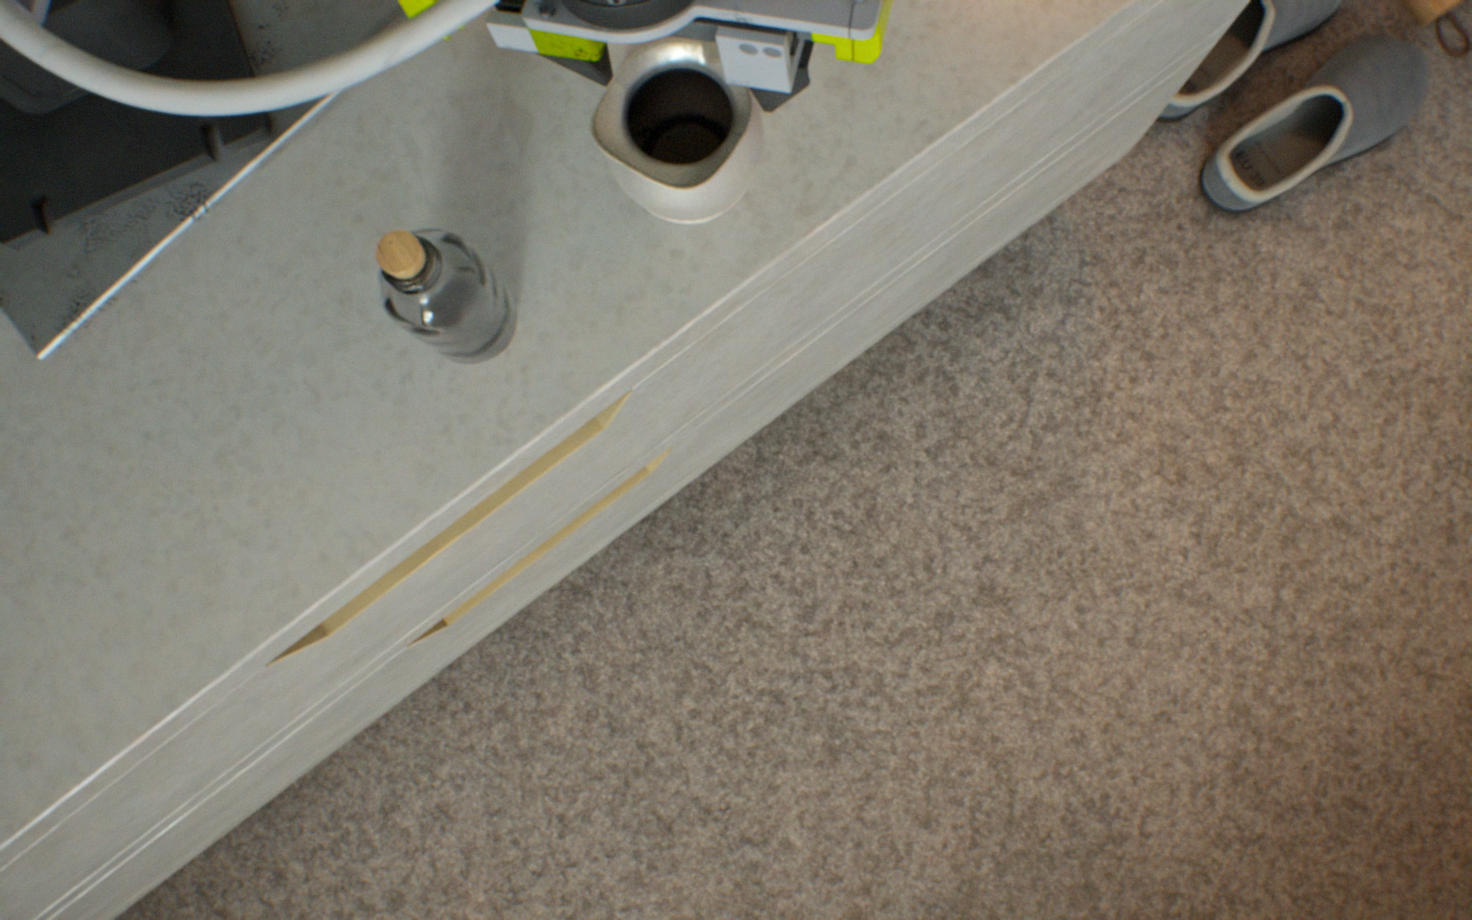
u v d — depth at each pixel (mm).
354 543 475
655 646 1029
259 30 493
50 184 477
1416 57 1043
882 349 1060
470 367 484
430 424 481
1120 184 1077
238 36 488
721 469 1048
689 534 1041
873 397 1055
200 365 485
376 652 656
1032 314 1063
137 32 461
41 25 429
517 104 498
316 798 1015
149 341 486
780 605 1033
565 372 483
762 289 514
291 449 480
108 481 479
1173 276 1066
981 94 496
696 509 1044
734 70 389
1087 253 1069
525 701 1024
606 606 1034
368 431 481
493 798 1014
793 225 490
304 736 741
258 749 670
